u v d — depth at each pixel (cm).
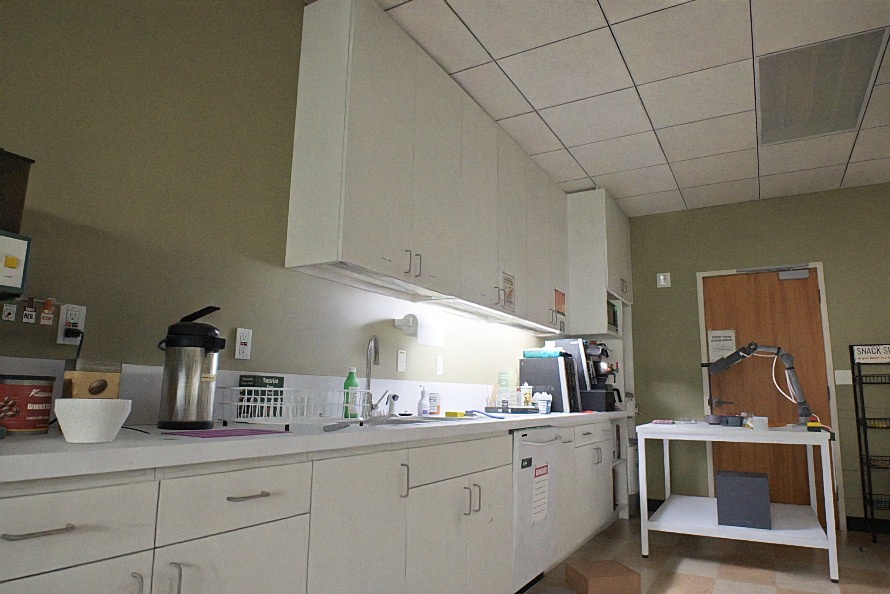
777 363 465.9
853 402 434.2
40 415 127.1
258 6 227.1
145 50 181.8
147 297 177.0
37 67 152.4
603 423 413.0
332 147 226.9
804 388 453.0
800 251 469.9
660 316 520.8
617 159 415.2
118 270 169.3
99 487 101.5
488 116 347.7
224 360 201.0
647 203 508.3
